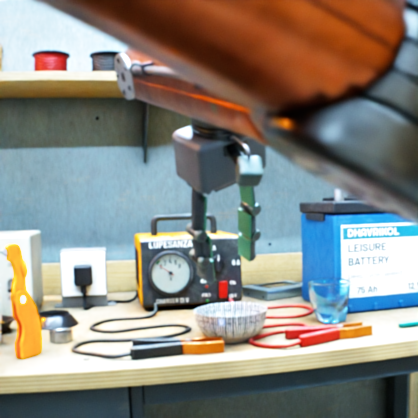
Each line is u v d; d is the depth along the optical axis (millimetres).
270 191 1339
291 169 1352
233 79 207
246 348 738
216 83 221
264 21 189
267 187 1337
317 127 207
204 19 189
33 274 939
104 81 1060
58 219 1207
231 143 598
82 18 219
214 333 752
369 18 194
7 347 736
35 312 702
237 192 1317
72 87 1099
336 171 221
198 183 603
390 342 746
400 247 965
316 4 190
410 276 972
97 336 810
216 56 199
